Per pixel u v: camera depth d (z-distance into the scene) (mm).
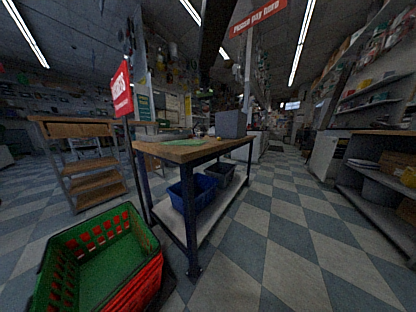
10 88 2867
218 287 494
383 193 894
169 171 1981
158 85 2475
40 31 2071
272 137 7916
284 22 1999
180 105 3126
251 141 1207
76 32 2139
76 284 390
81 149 4336
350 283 490
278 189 1353
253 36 1964
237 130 726
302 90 4758
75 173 886
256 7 1753
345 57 2134
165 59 2495
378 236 711
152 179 1652
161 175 1747
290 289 481
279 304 437
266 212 973
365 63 1656
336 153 1534
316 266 563
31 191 1269
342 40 2356
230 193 1017
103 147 4836
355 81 2038
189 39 2429
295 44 2532
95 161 1154
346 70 1418
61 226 803
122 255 512
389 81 1302
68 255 432
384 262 564
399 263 556
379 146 1047
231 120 727
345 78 1386
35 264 560
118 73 331
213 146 438
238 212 982
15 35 2129
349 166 1142
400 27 1135
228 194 1001
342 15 1825
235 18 1945
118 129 5391
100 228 527
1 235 713
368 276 511
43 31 2075
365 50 1706
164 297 436
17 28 1984
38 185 1417
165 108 2525
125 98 333
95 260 487
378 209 869
